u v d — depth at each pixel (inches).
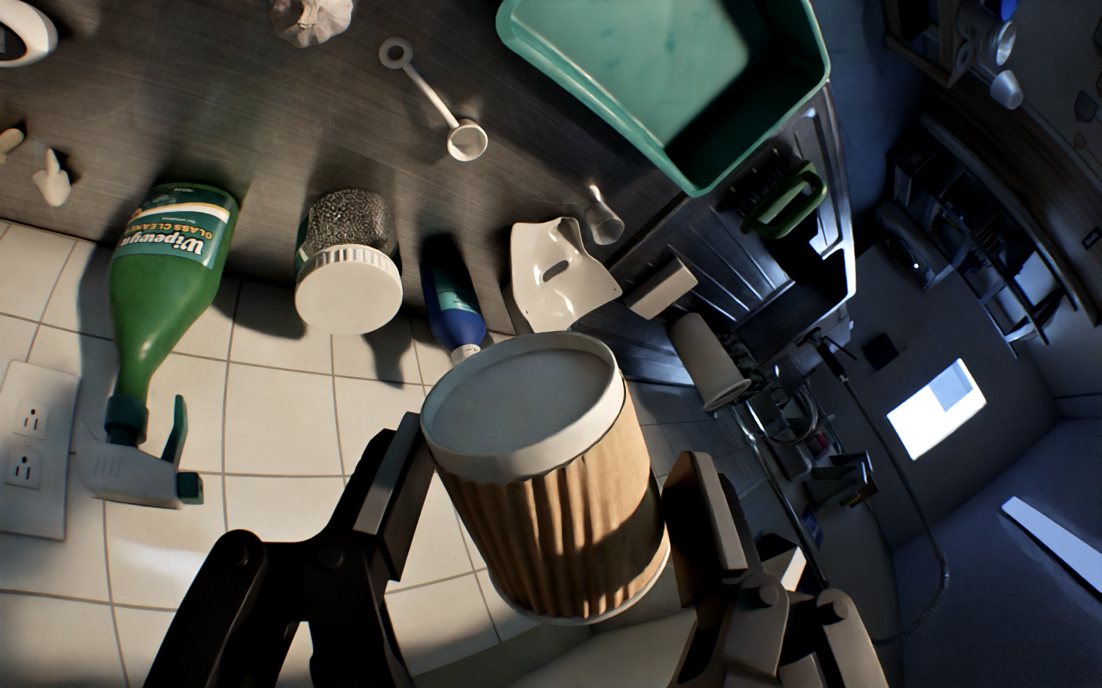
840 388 128.65
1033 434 72.15
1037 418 71.95
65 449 3.91
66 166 4.22
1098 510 21.68
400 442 3.18
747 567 2.69
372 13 7.85
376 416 14.11
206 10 4.83
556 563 3.06
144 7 3.21
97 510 4.24
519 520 2.87
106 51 3.14
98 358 6.14
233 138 8.50
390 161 12.16
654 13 10.75
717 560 2.76
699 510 3.29
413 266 16.63
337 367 14.04
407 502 2.98
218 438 8.88
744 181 20.93
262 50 6.97
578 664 10.40
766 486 41.34
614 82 12.77
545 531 2.93
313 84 8.71
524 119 12.99
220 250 8.76
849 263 39.09
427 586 11.14
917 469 103.27
